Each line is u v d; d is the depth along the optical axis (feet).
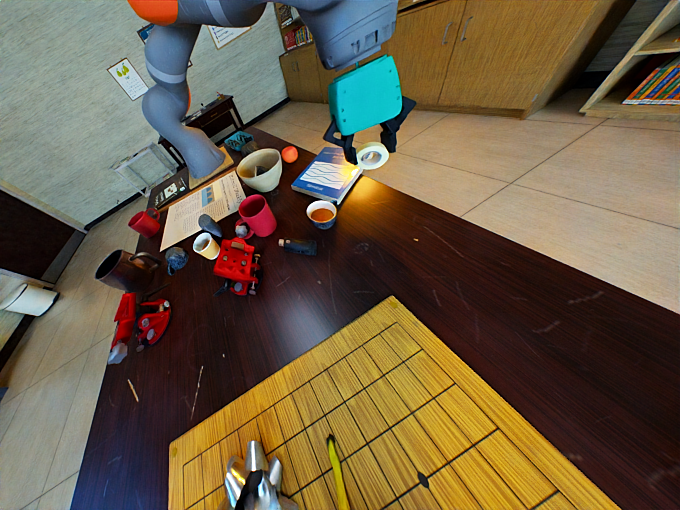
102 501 0.839
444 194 3.234
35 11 6.015
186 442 0.815
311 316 0.986
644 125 2.677
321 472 0.617
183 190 2.966
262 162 2.113
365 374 0.726
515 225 2.528
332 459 0.607
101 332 4.515
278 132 8.385
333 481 0.596
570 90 3.566
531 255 0.790
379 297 0.916
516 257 0.805
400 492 0.538
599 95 2.886
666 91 2.534
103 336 4.396
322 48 0.849
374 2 0.668
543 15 2.774
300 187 1.661
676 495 0.425
